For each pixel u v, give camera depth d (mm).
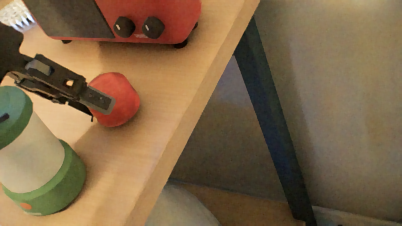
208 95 699
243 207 1380
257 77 929
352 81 961
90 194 609
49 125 713
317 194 1334
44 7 750
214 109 1207
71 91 567
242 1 763
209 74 695
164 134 636
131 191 593
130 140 647
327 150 1164
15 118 519
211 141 1328
